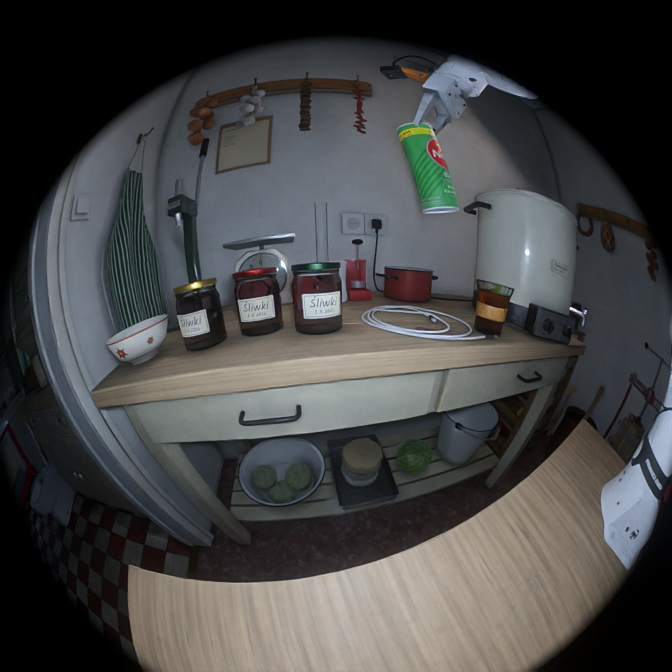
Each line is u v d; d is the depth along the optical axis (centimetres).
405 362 31.1
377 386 37.3
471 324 43.4
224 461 115.4
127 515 67.6
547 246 28.3
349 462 80.8
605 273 45.1
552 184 46.9
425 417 126.3
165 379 25.4
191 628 7.4
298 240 67.4
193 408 33.0
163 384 25.6
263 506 77.9
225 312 59.7
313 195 58.7
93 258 23.3
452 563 15.7
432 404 44.5
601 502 12.1
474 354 32.7
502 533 17.0
